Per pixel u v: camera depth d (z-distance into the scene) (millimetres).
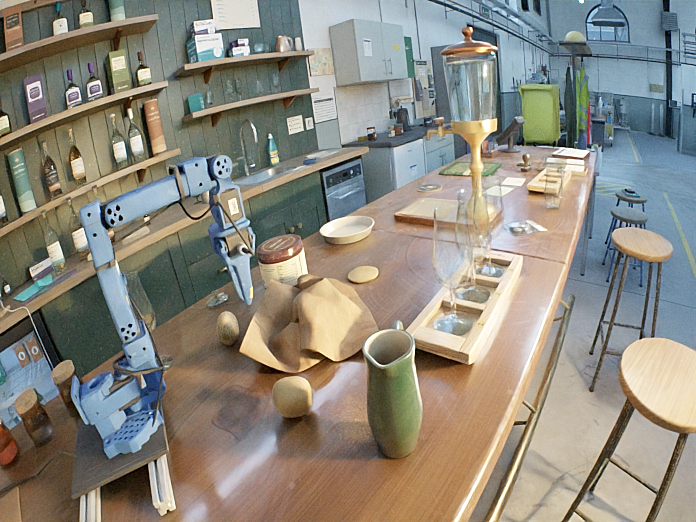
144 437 371
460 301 543
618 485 1109
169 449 397
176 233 1712
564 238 745
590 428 1381
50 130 1412
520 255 705
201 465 374
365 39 2907
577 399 1542
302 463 368
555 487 1201
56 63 1336
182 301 1808
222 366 537
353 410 426
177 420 442
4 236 1296
